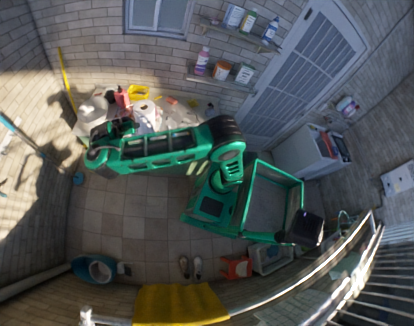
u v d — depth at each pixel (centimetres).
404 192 65.1
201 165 132.4
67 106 96.3
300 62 89.1
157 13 59.4
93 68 76.6
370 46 55.5
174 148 30.8
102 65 77.0
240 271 101.3
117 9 47.1
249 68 83.7
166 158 29.3
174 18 67.1
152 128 79.7
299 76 101.5
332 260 78.7
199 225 126.1
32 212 44.2
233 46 79.7
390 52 49.5
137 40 68.4
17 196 33.4
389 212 79.5
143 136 30.5
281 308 31.1
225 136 30.9
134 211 124.7
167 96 109.3
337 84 101.8
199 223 127.2
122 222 113.9
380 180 105.6
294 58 86.6
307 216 26.9
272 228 77.7
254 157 213.2
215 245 130.1
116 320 11.9
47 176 70.3
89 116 76.8
